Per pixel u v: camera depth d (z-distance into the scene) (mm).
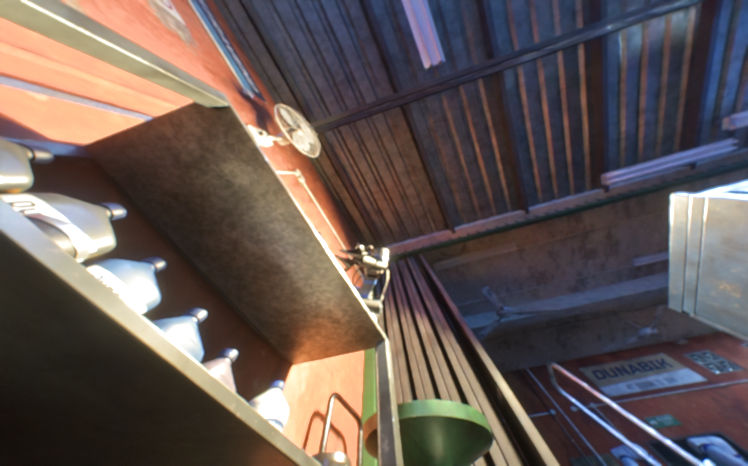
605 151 2435
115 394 165
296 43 2048
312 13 1957
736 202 421
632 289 3322
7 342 143
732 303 498
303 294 607
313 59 2104
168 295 510
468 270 3433
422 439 579
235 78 1547
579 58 2152
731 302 499
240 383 570
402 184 2659
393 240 3033
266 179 483
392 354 1377
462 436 587
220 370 375
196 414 175
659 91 2292
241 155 464
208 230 532
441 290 1869
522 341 4038
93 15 679
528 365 4294
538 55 2003
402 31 2024
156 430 184
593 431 3203
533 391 3912
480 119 2358
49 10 188
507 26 2039
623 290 3354
